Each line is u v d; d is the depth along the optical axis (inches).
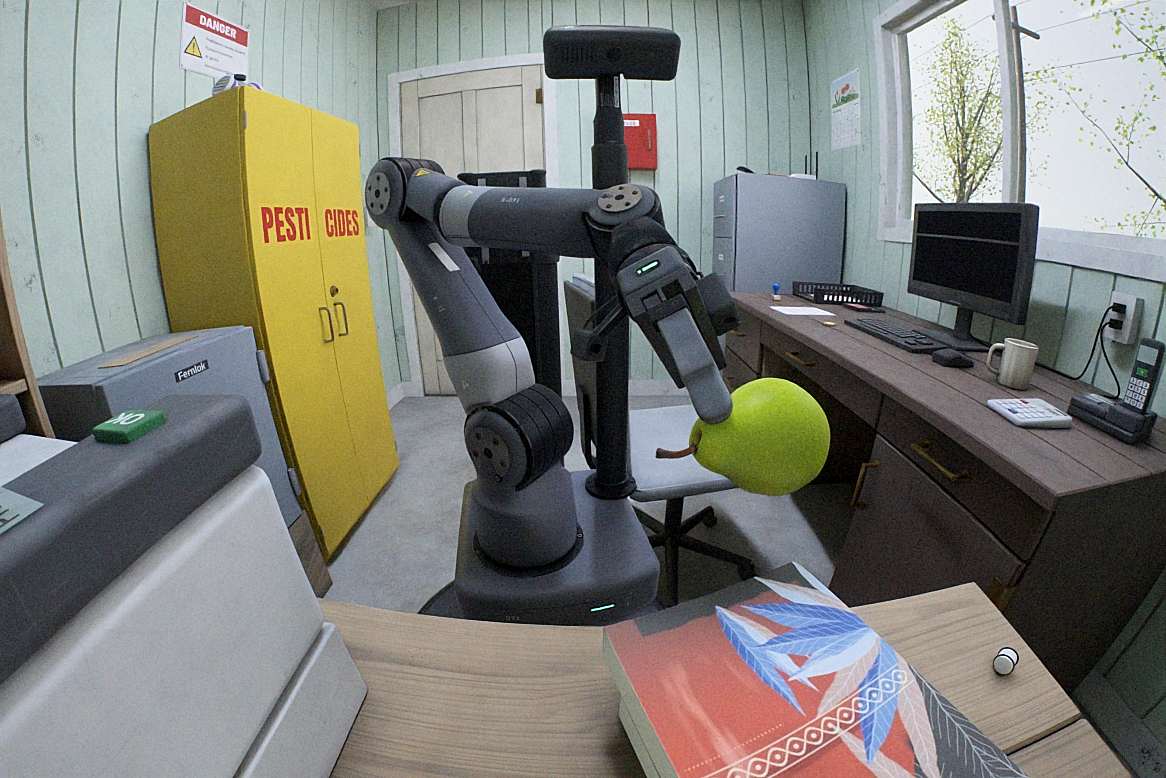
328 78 67.47
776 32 76.48
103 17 21.88
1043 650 18.13
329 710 7.82
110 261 31.46
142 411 5.30
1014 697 6.83
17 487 3.16
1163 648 13.99
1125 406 16.18
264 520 6.89
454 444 86.70
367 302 62.47
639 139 85.74
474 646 11.53
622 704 8.90
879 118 57.86
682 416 50.93
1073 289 27.55
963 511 20.64
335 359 54.15
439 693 9.91
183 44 33.66
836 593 35.55
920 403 24.47
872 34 52.97
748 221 76.54
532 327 27.18
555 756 8.28
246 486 6.58
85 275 28.47
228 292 38.86
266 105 35.21
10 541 2.34
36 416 17.97
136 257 34.98
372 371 64.58
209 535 5.50
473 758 8.17
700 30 78.36
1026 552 15.09
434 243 21.00
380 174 19.48
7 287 14.99
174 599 4.55
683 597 47.00
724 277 85.23
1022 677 7.25
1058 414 18.97
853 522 34.14
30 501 2.92
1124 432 15.50
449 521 62.49
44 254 23.30
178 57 33.74
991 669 7.94
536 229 16.31
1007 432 19.10
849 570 33.84
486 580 21.15
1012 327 37.22
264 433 38.35
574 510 23.37
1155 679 13.79
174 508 4.84
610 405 26.51
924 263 43.74
